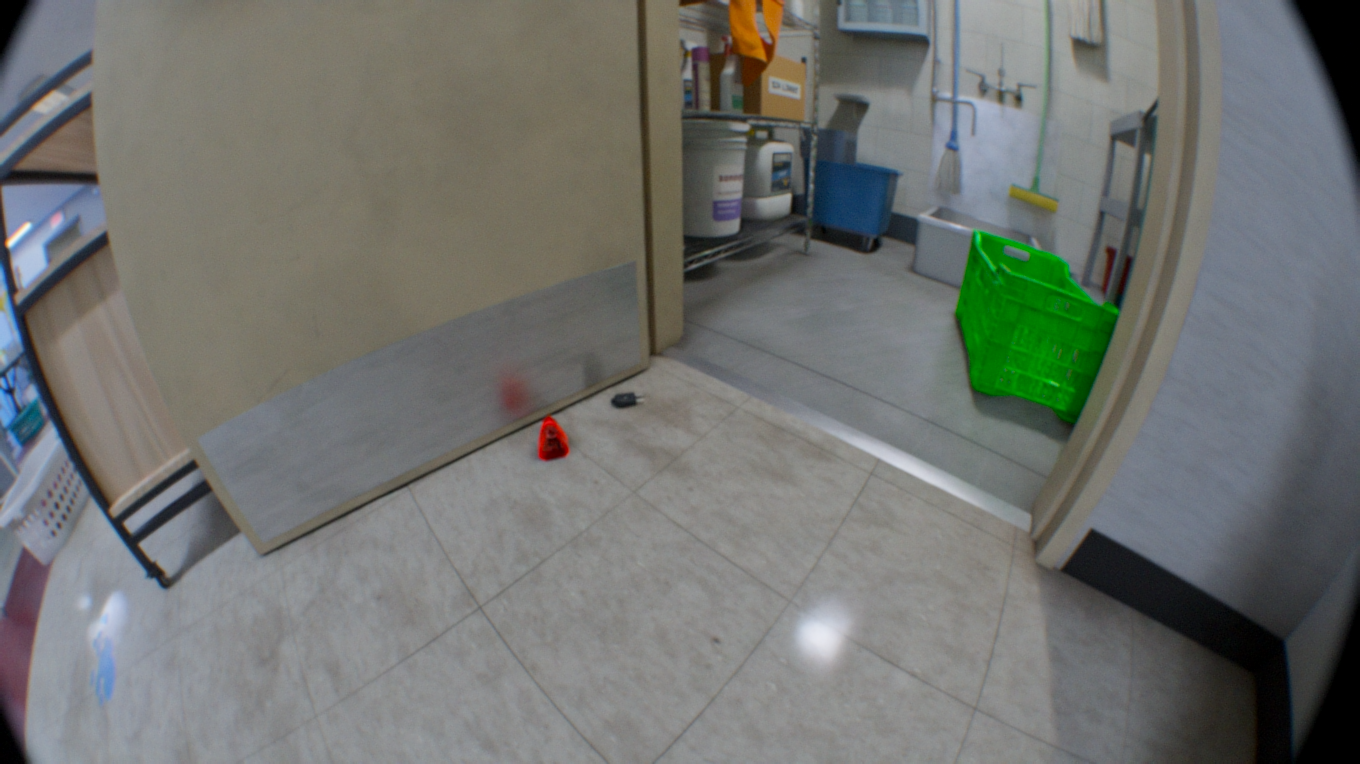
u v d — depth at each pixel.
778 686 0.414
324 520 0.585
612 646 0.469
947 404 0.850
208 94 0.239
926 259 1.575
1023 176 1.451
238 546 0.510
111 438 0.271
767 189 1.517
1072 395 0.721
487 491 0.688
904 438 0.765
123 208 0.193
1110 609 0.356
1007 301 0.755
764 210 1.557
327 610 0.457
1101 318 0.609
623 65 0.645
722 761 0.345
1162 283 0.254
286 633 0.405
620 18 0.595
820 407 0.863
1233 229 0.129
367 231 0.496
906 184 1.958
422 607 0.493
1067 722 0.258
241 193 0.338
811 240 2.012
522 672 0.433
